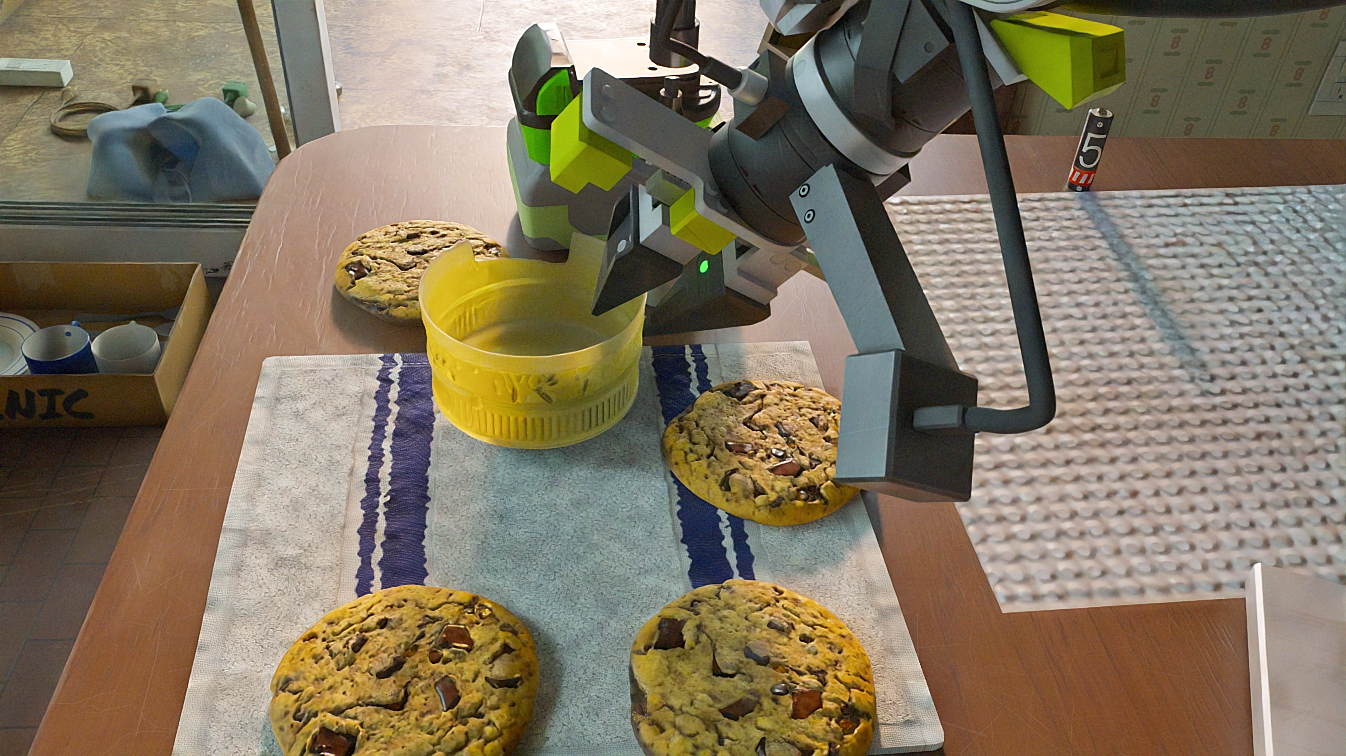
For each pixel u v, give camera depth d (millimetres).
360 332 566
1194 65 1714
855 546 468
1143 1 364
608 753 390
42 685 1293
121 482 1534
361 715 385
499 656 408
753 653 411
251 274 598
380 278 585
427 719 385
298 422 508
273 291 588
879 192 453
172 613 431
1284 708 403
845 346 577
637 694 405
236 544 453
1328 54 1716
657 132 435
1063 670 431
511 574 448
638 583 447
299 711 387
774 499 474
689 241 449
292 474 483
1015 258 338
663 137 436
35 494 1511
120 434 1604
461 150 709
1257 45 1700
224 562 445
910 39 375
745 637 418
